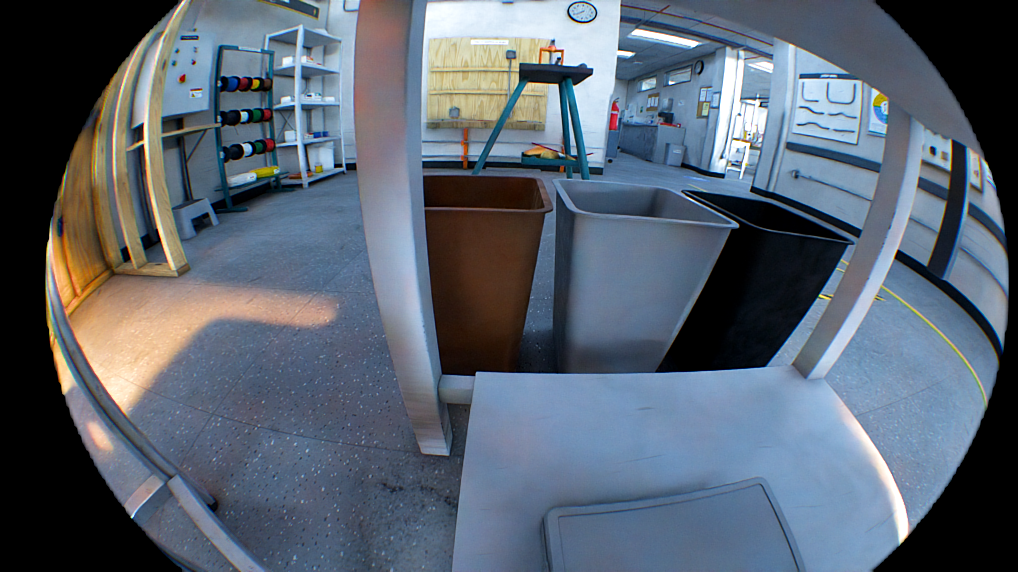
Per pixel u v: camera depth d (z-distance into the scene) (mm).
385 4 197
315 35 2227
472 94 3380
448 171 3617
